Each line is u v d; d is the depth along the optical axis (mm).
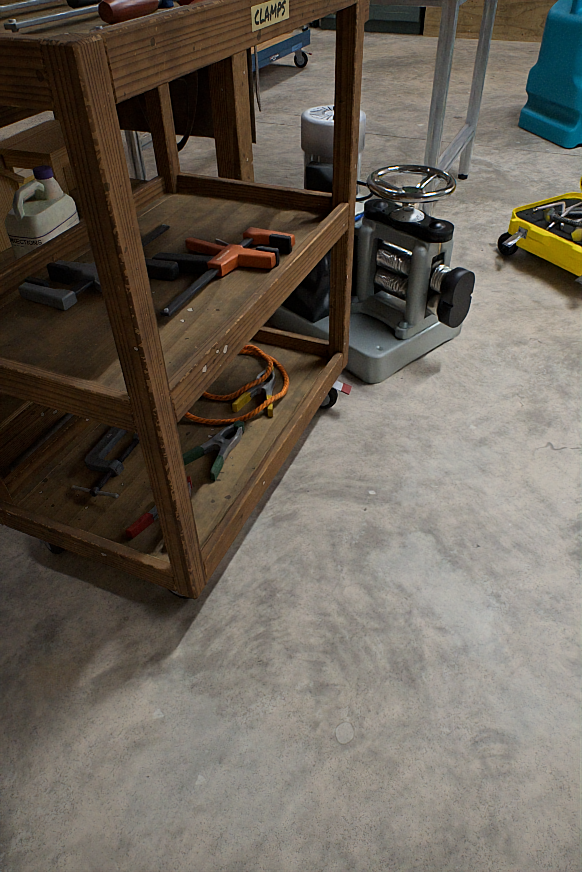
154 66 574
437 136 1961
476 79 2421
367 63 4441
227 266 1039
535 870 803
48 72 506
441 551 1189
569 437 1425
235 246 1074
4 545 1221
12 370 798
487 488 1310
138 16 760
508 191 2560
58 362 866
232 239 1158
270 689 991
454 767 899
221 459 1183
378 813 856
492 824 843
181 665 1025
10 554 1204
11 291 1019
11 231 1471
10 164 1892
